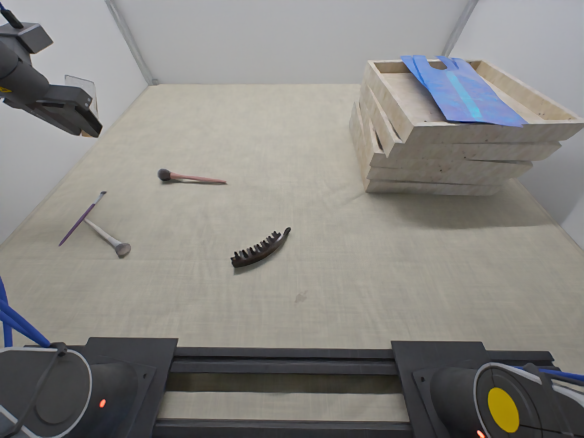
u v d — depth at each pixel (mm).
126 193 497
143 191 500
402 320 333
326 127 661
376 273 379
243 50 759
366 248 409
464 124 339
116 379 230
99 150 595
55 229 437
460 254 401
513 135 357
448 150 380
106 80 651
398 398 278
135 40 738
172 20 692
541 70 473
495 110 354
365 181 493
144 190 502
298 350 285
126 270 384
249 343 315
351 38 727
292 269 384
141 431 235
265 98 777
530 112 411
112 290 363
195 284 368
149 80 827
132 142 617
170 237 425
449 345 283
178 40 736
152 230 435
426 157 394
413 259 395
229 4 659
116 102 689
